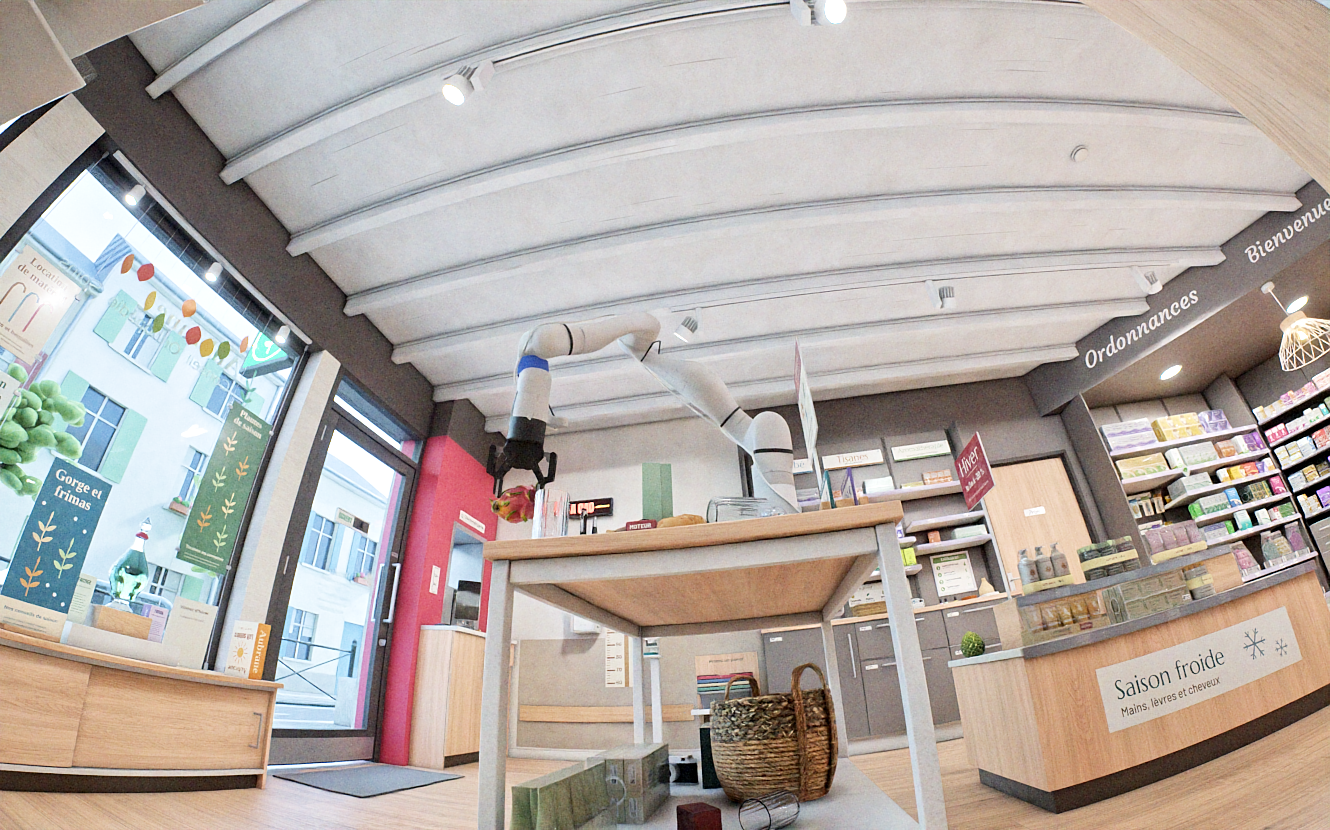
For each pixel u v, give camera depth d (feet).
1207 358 10.754
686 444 14.777
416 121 6.689
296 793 5.009
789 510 3.332
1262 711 3.159
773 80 6.630
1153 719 3.499
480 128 6.974
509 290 10.186
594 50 6.108
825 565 3.129
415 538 10.989
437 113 6.636
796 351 6.027
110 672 3.407
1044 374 13.350
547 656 12.234
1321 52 0.660
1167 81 5.838
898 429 13.887
